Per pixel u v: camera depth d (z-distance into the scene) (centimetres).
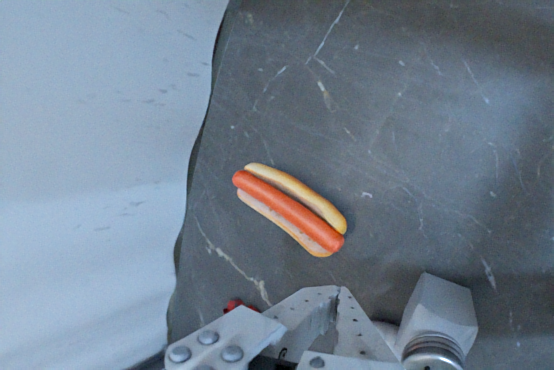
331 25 20.5
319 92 22.3
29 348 22.1
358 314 9.2
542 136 12.4
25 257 19.4
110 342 36.7
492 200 15.2
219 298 34.9
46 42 14.4
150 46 22.7
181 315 43.0
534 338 13.2
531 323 13.5
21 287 20.6
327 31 20.8
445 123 16.6
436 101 16.7
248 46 26.3
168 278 40.4
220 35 44.9
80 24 16.3
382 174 20.1
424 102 17.2
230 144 29.6
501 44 13.0
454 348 10.8
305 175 24.3
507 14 12.2
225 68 28.7
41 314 23.0
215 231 33.2
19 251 18.6
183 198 35.9
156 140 28.6
